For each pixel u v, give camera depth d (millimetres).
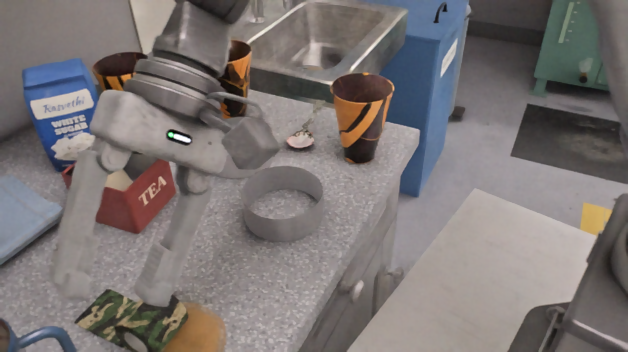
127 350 513
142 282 369
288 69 1097
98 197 328
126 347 509
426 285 707
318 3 1422
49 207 645
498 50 3067
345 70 1082
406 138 793
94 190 326
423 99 1767
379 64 1260
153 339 479
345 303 752
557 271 720
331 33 1452
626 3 291
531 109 2526
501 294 692
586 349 414
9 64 799
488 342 635
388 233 898
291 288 569
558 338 444
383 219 845
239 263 601
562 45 2433
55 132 705
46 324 540
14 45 798
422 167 1943
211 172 366
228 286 574
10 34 788
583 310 414
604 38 318
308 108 872
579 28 2357
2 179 731
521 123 2430
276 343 515
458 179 2119
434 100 1801
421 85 1739
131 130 320
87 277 326
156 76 332
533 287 699
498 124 2435
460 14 1798
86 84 695
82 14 896
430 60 1672
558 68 2502
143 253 617
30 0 802
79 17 892
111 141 318
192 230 376
